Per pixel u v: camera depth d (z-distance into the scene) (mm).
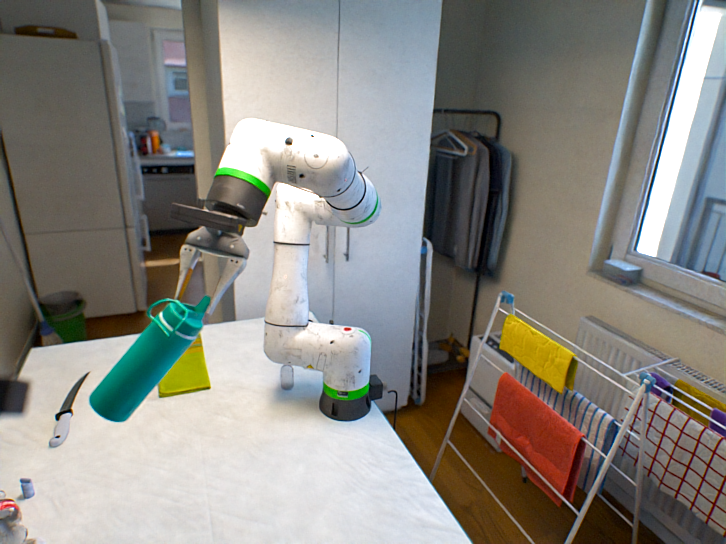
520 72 2360
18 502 1036
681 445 1427
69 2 3212
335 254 2049
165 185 5145
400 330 2329
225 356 1635
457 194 2581
